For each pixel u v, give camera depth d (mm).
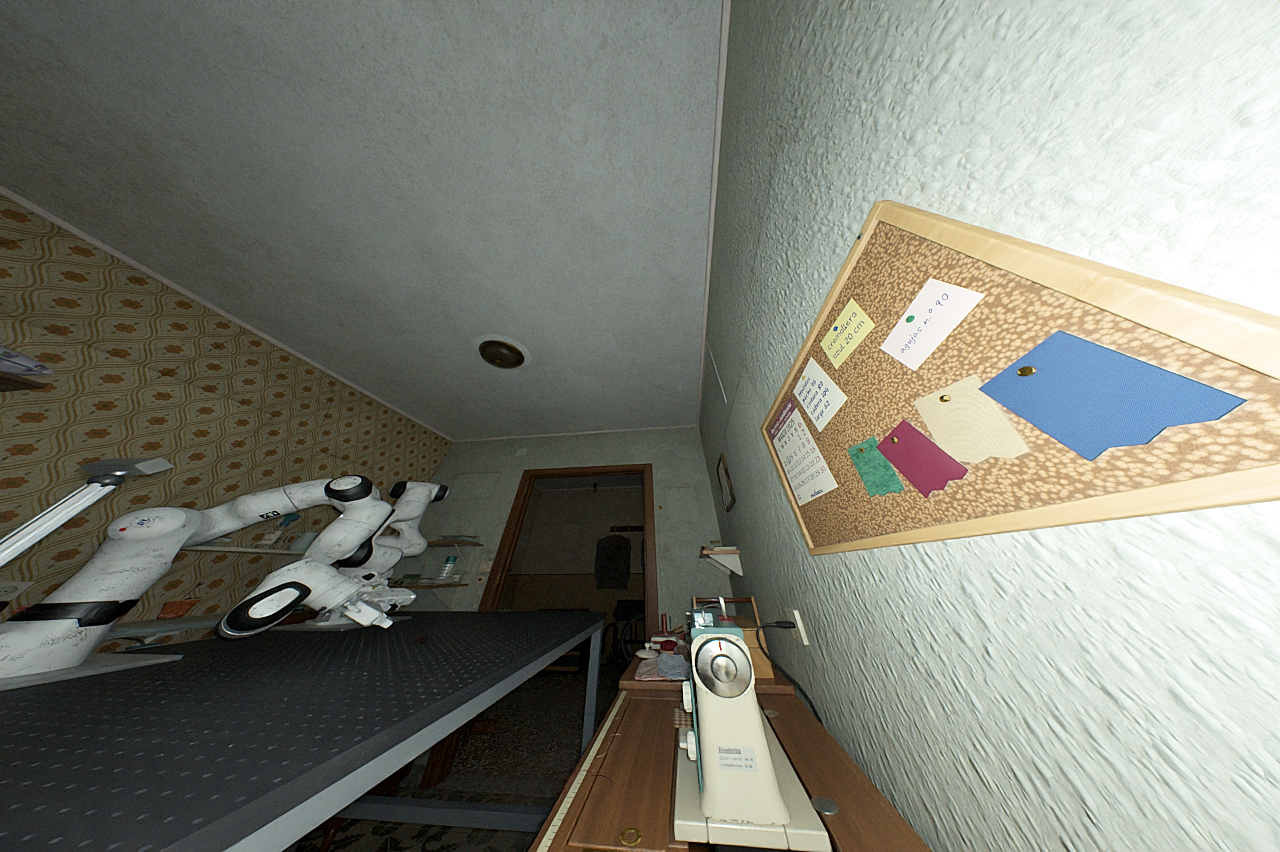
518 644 719
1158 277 138
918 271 252
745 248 741
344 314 1442
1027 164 180
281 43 705
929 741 310
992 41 191
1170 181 132
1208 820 140
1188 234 129
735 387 1016
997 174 196
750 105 607
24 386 812
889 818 335
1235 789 132
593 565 3668
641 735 511
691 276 1275
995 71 191
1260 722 124
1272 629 120
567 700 2133
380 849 994
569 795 375
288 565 669
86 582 581
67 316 1046
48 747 304
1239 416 117
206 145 871
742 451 1016
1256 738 126
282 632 904
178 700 416
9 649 505
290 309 1411
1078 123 157
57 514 378
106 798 233
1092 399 155
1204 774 140
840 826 326
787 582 701
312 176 941
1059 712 194
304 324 1497
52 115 811
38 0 650
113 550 607
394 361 1764
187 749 298
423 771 1308
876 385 318
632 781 399
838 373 385
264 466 1505
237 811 221
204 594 1275
